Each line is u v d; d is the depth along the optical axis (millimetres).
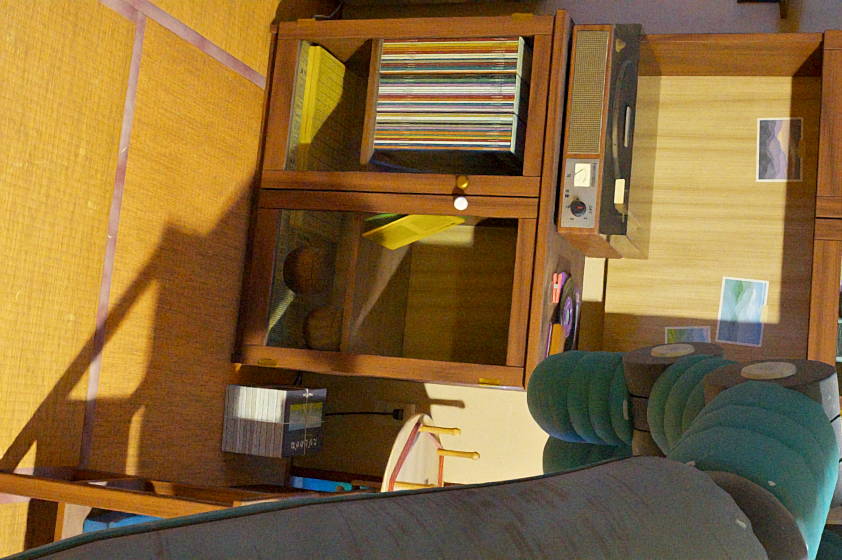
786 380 114
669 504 77
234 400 2467
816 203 2216
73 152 1928
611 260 2593
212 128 2362
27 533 1866
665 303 2540
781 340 2448
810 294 2216
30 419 1859
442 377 2303
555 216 2284
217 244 2409
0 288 1773
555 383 144
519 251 2288
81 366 1983
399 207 2385
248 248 2524
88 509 1775
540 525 73
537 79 2325
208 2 2317
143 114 2120
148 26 2117
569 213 2250
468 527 71
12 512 1828
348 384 2801
